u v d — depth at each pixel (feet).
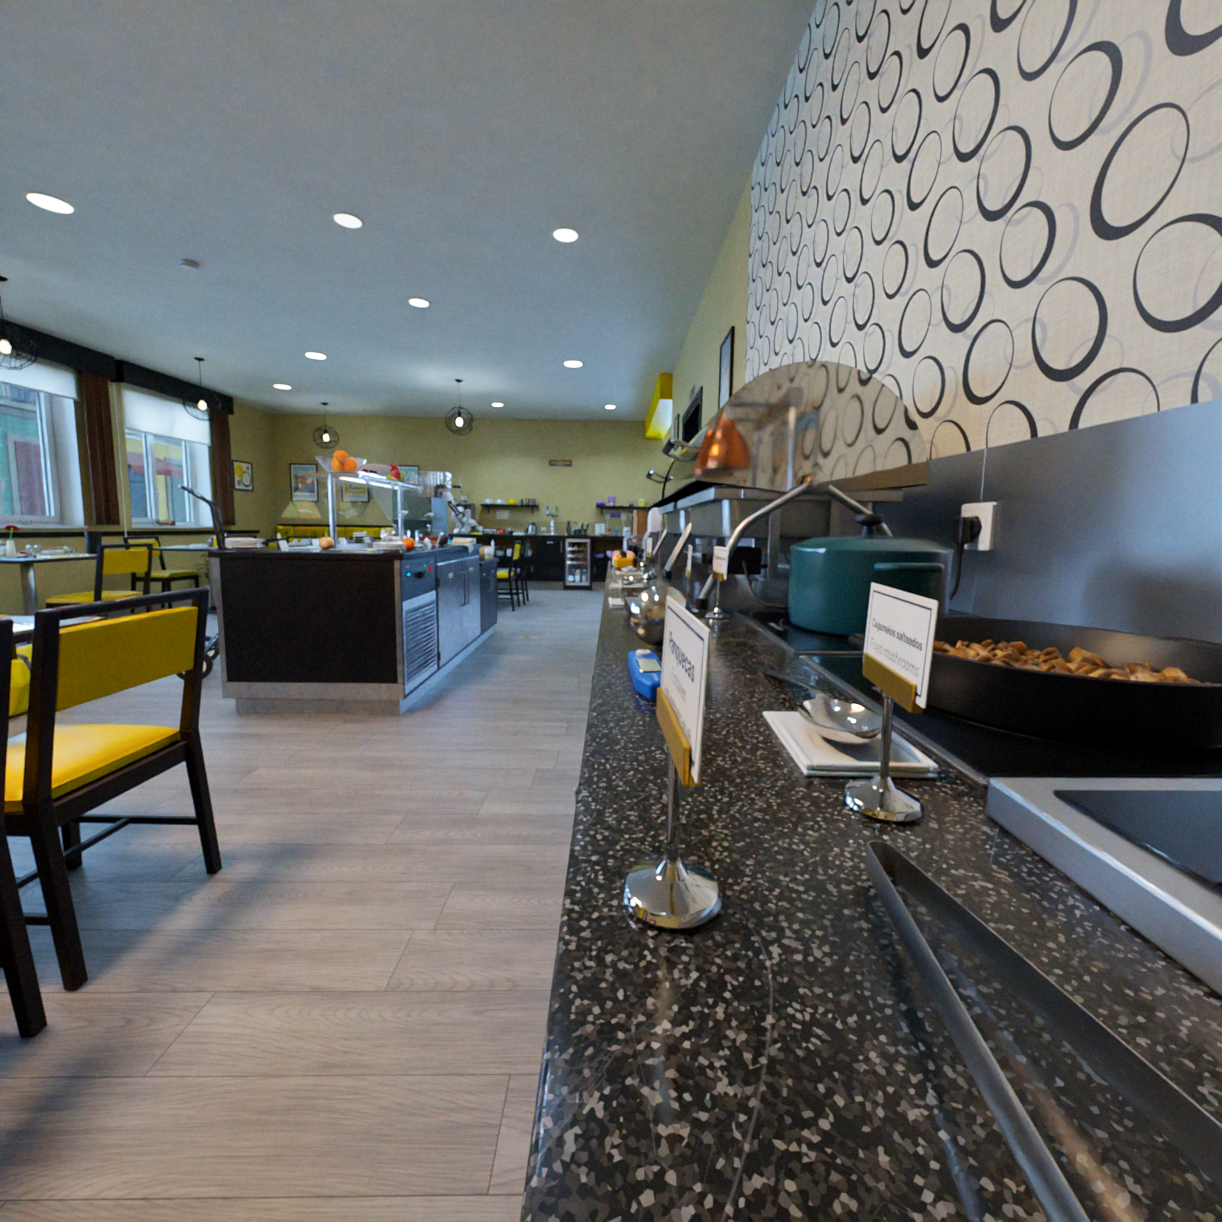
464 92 7.483
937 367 3.750
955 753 1.183
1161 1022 0.554
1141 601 2.238
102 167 9.189
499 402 26.358
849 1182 0.415
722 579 2.910
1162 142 2.220
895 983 0.597
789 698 1.599
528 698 10.918
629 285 13.386
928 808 0.976
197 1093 3.296
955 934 0.647
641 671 1.655
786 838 0.875
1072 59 2.665
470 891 5.147
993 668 1.295
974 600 3.269
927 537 3.766
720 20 6.367
